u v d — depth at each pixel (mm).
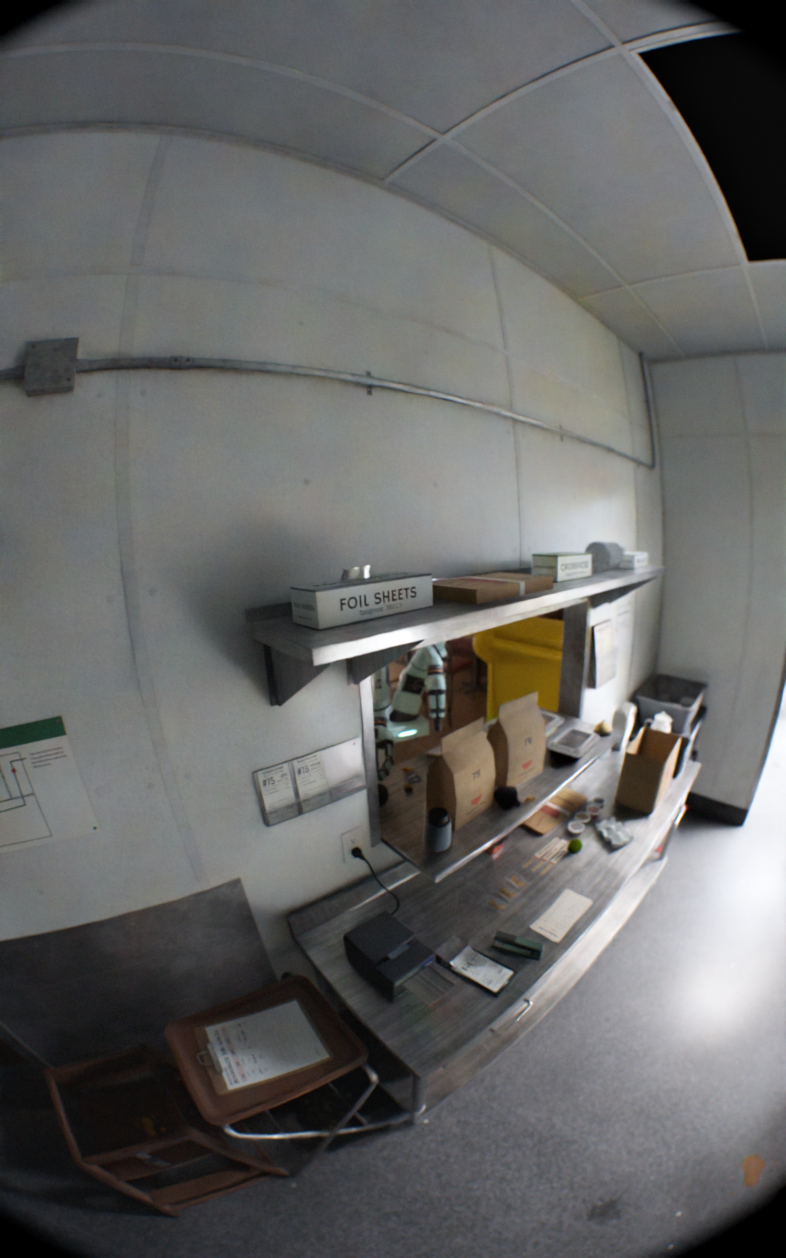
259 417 846
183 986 879
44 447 595
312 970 1163
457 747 1259
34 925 632
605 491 1809
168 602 799
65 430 613
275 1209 405
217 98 410
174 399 730
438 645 1602
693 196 605
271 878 1025
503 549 1377
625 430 1931
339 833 1141
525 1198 402
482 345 1205
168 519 773
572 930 968
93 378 621
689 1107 534
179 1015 871
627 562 1618
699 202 620
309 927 1084
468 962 919
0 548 577
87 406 628
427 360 1086
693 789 2410
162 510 763
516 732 1410
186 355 721
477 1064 941
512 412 1291
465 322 1152
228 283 727
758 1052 596
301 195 752
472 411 1215
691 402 2008
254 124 539
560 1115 738
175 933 862
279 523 917
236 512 856
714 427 1932
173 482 766
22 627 624
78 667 702
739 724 2108
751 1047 642
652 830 1315
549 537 1538
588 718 1992
